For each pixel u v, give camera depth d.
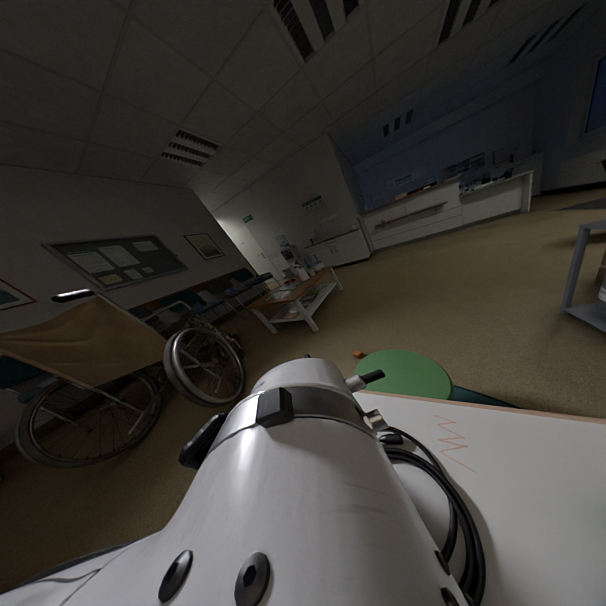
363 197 5.026
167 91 1.403
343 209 3.322
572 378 0.571
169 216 2.538
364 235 3.505
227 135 2.071
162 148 1.926
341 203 3.267
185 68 1.298
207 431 0.206
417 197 3.121
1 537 0.718
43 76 1.085
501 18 1.830
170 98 1.461
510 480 0.165
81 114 1.350
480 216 3.079
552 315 0.823
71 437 1.216
